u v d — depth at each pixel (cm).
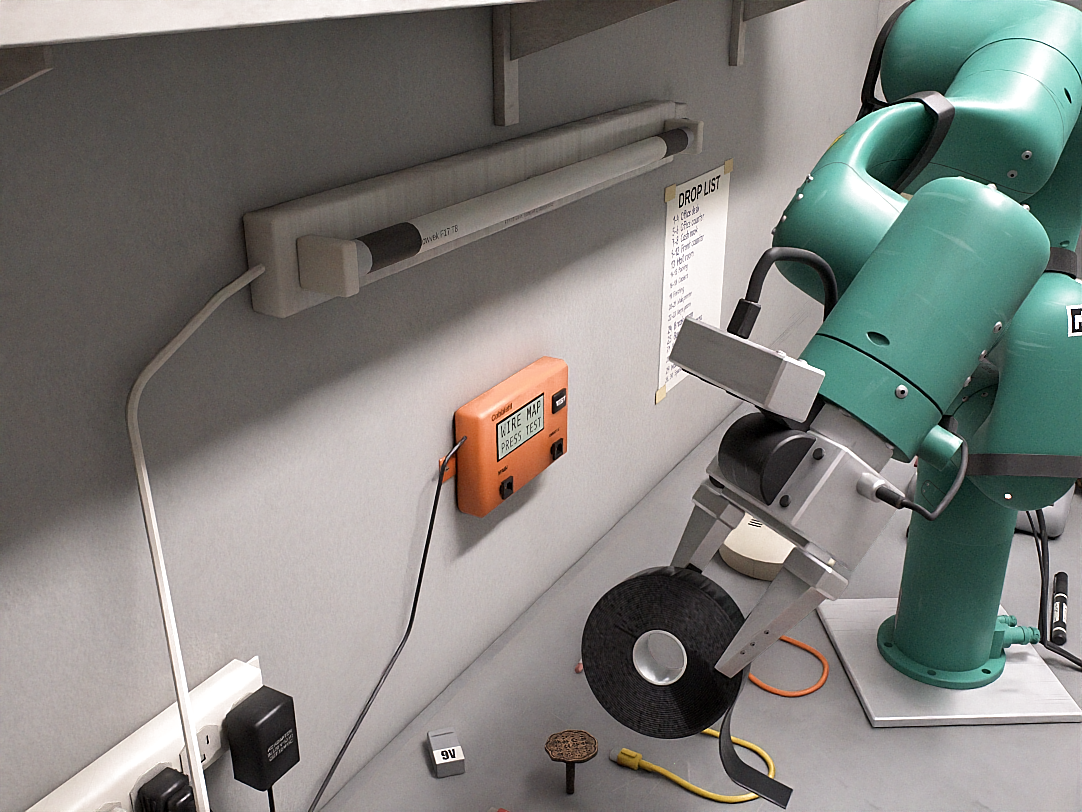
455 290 96.6
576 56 107.3
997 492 92.7
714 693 53.9
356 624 93.5
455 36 89.2
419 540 99.7
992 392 96.0
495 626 116.3
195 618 76.1
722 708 53.8
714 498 58.5
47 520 63.6
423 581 101.7
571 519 128.0
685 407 154.3
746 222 161.5
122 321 65.5
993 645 109.0
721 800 94.2
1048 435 89.7
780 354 47.8
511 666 112.2
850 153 61.4
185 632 75.5
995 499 93.6
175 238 67.8
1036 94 67.7
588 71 110.0
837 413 52.6
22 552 62.6
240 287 71.0
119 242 64.2
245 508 78.3
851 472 51.1
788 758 99.5
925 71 76.9
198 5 39.4
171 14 38.4
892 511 52.8
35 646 64.7
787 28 160.3
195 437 72.7
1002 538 102.3
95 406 65.0
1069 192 89.0
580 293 118.3
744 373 49.5
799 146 176.9
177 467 71.8
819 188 60.5
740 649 51.8
